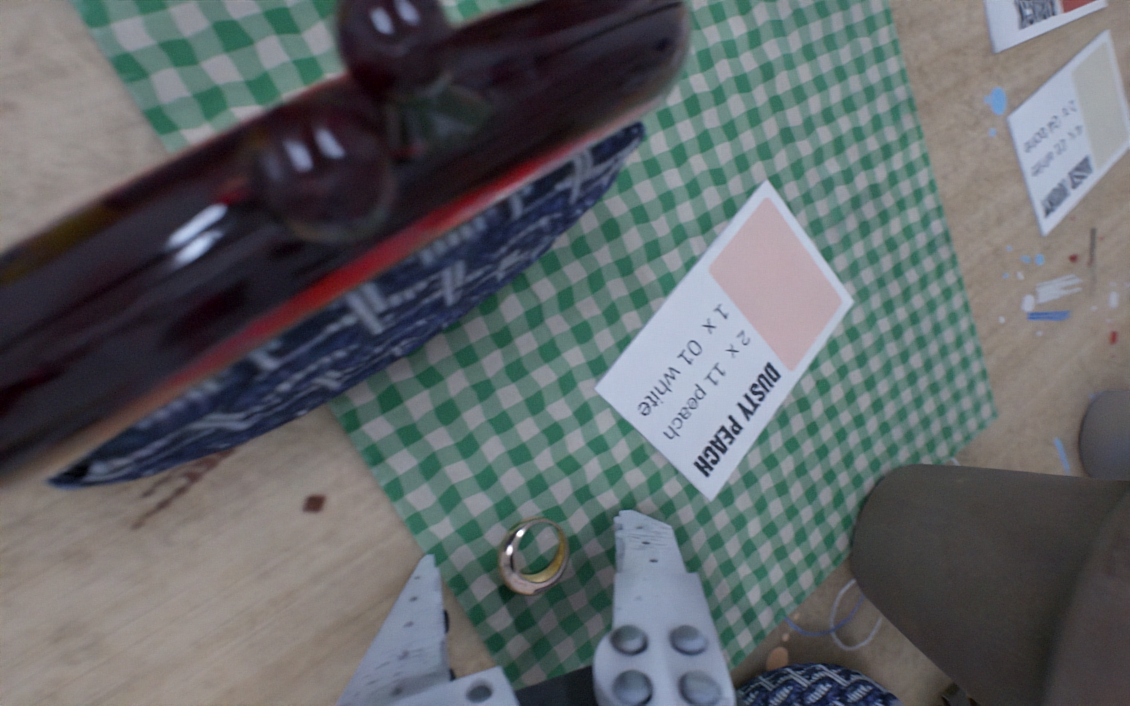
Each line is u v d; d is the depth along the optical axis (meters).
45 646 0.115
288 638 0.134
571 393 0.159
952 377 0.231
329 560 0.137
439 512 0.146
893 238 0.210
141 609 0.121
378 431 0.138
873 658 0.225
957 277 0.228
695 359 0.174
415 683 0.092
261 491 0.129
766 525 0.194
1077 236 0.266
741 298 0.180
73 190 0.112
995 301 0.242
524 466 0.155
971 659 0.158
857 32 0.195
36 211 0.109
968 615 0.159
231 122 0.120
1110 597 0.126
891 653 0.230
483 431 0.149
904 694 0.236
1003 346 0.247
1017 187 0.243
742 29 0.174
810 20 0.186
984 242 0.236
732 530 0.188
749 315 0.182
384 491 0.139
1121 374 0.293
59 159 0.110
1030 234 0.249
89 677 0.118
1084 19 0.255
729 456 0.182
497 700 0.079
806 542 0.202
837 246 0.198
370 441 0.137
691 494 0.179
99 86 0.112
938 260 0.222
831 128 0.193
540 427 0.156
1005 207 0.240
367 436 0.137
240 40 0.120
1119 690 0.119
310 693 0.137
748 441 0.185
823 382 0.200
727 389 0.180
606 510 0.166
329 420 0.134
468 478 0.148
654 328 0.167
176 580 0.124
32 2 0.107
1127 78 0.274
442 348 0.140
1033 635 0.141
